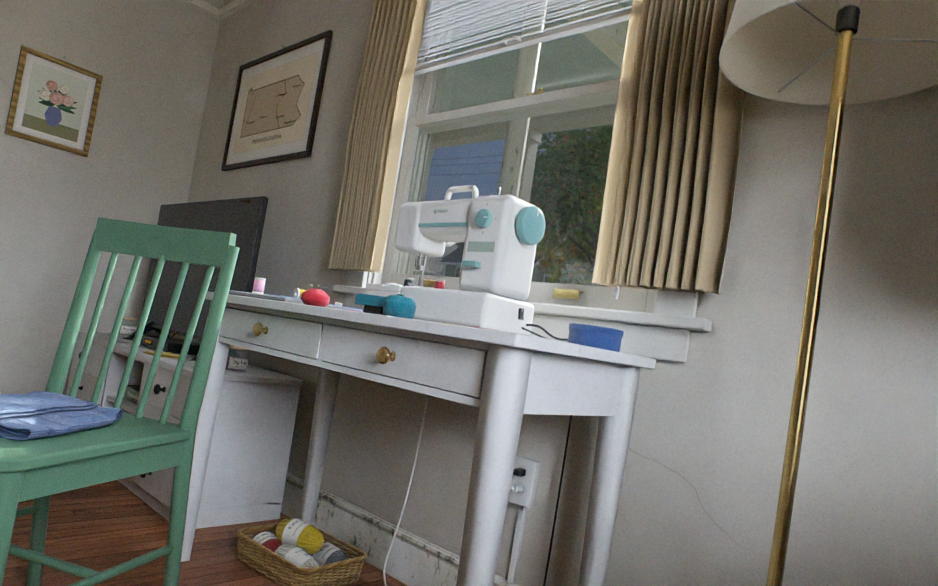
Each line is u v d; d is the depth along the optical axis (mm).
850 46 976
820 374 1151
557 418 1527
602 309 1434
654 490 1337
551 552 1488
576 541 1447
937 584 995
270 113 2721
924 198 1076
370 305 1272
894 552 1038
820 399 1145
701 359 1306
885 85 1099
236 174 2881
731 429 1246
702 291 1294
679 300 1338
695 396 1305
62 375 1372
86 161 2863
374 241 1995
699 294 1328
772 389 1204
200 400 1282
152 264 2800
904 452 1048
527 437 1580
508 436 997
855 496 1087
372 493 1947
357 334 1282
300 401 2280
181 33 3123
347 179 2140
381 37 2122
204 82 3233
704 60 1304
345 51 2395
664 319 1327
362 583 1737
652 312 1449
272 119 2700
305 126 2504
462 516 1689
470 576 989
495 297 1248
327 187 2349
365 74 2130
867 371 1100
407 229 1468
